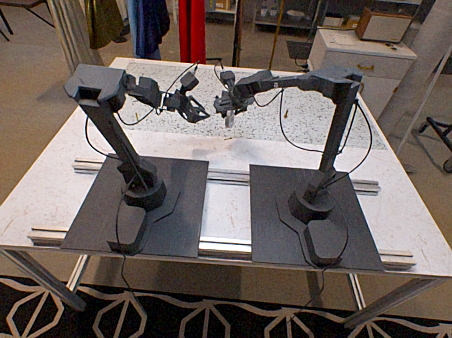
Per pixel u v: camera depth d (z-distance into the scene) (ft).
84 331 4.174
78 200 2.809
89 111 1.552
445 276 2.529
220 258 2.474
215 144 3.591
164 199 2.678
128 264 4.973
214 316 4.453
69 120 3.726
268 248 2.416
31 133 7.296
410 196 3.184
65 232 2.429
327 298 4.800
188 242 2.401
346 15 14.427
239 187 3.092
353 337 4.382
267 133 3.837
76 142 3.425
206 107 4.189
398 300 3.221
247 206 2.911
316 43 6.757
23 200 2.761
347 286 4.978
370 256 2.433
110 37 6.270
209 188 3.050
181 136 3.657
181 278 4.863
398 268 2.531
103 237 2.376
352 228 2.631
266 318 4.487
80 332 4.161
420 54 6.194
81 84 1.483
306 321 4.498
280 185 2.959
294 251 2.414
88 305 4.434
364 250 2.471
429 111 9.620
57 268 4.830
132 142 3.501
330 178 2.456
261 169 3.112
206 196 2.967
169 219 2.554
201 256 2.475
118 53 11.103
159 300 4.564
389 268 2.524
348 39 6.232
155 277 4.843
